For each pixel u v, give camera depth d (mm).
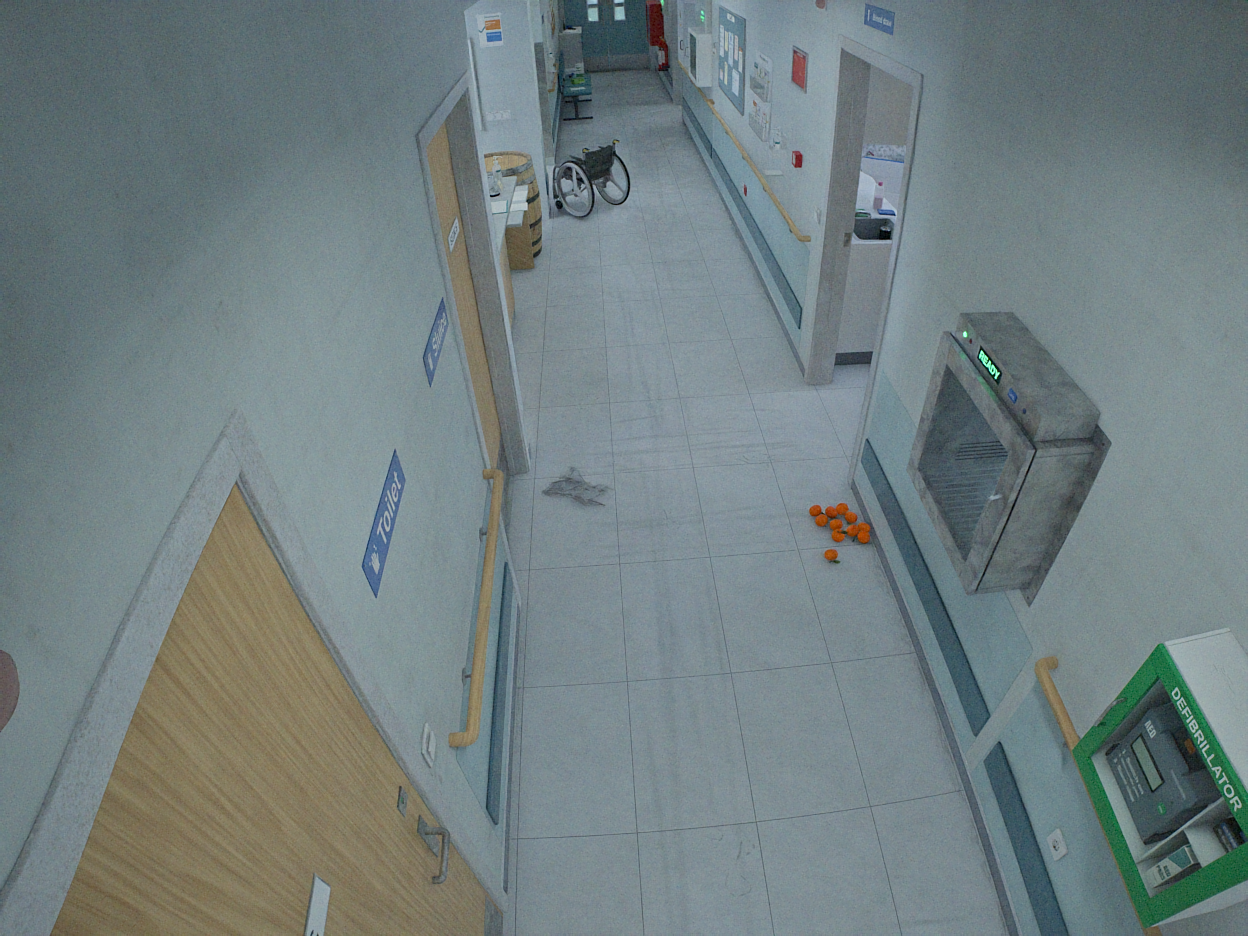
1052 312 1848
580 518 3760
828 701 2863
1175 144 1242
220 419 857
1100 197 1548
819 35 3523
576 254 6271
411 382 1786
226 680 815
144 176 680
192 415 790
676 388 4616
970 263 2306
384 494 1508
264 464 952
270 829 860
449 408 2200
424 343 1936
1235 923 1133
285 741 949
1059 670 1895
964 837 2353
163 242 726
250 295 948
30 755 469
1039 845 1935
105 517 614
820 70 3606
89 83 569
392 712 1397
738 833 2462
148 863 594
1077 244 1682
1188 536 1347
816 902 2238
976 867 2258
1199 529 1310
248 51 906
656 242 6393
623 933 2203
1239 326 1147
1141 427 1503
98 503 605
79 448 580
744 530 3637
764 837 2443
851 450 4072
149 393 702
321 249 1218
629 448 4177
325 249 1238
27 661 484
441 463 2052
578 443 4234
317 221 1199
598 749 2760
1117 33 1340
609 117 10045
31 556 505
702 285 5702
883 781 2569
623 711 2888
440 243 2130
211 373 838
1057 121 1666
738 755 2707
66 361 564
